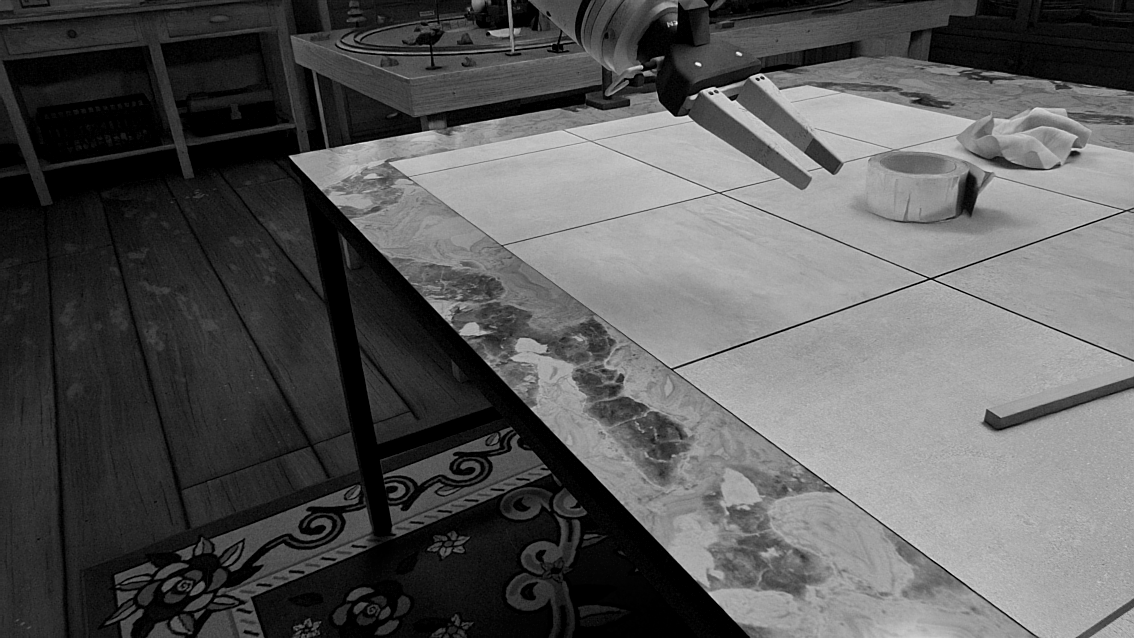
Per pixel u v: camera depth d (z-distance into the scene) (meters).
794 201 0.953
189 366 2.240
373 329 2.386
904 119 1.268
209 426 1.965
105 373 2.230
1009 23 3.413
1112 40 3.096
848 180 1.012
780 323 0.683
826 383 0.596
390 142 1.305
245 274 2.812
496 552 1.518
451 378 2.110
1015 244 0.806
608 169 1.105
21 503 1.735
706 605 0.427
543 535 1.553
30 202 3.722
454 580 1.459
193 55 4.263
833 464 0.511
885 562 0.435
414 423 1.545
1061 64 3.284
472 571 1.477
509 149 1.224
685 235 0.873
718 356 0.639
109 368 2.254
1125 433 0.523
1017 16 3.377
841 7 2.412
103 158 3.732
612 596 1.405
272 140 4.538
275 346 2.320
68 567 1.551
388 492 1.693
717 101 0.649
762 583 0.427
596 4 0.695
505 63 1.811
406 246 0.890
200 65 4.296
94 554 1.579
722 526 0.467
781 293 0.734
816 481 0.499
